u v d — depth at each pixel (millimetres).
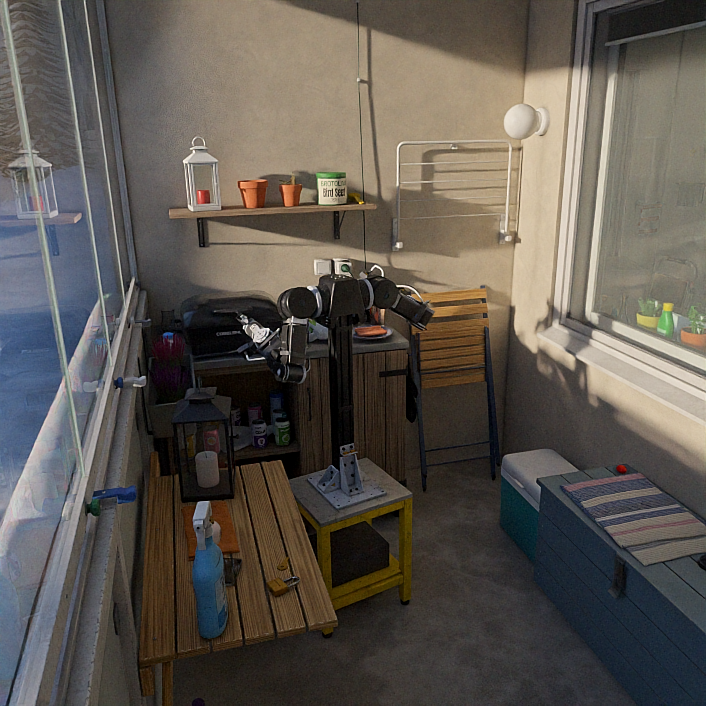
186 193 2718
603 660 2107
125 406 1576
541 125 2809
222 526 1637
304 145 2787
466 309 3169
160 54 2539
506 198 3109
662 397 2221
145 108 2582
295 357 2014
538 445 3166
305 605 1363
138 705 1251
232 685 2090
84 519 1031
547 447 3086
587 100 2597
